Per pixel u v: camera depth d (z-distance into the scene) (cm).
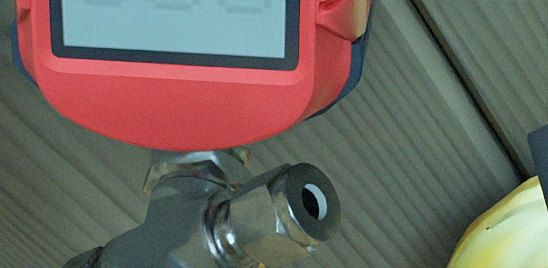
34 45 17.9
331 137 35.2
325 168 36.1
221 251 26.9
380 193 36.6
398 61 33.0
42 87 18.1
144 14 17.7
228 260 27.0
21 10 17.8
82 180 37.6
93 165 37.1
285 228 26.0
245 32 17.6
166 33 17.8
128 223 38.8
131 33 17.8
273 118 17.9
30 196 38.4
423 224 37.3
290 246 26.2
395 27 32.2
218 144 18.1
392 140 35.1
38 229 39.4
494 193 36.1
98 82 18.0
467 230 35.6
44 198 38.4
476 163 35.3
